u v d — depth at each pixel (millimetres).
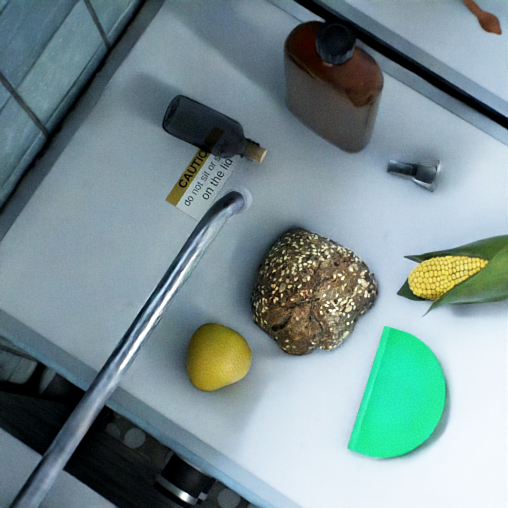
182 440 1046
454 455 1040
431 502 1034
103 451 1361
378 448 1028
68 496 994
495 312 1061
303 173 1087
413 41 1106
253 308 1049
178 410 1052
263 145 1092
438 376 1037
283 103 1099
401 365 1040
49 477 883
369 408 1034
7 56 924
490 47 1103
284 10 1112
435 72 1098
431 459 1040
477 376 1052
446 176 1083
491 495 1034
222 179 1087
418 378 1038
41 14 936
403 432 1030
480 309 1062
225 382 1017
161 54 1109
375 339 1059
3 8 877
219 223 907
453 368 1053
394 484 1037
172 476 1325
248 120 1097
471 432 1043
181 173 1089
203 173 1088
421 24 1109
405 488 1036
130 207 1085
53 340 1066
